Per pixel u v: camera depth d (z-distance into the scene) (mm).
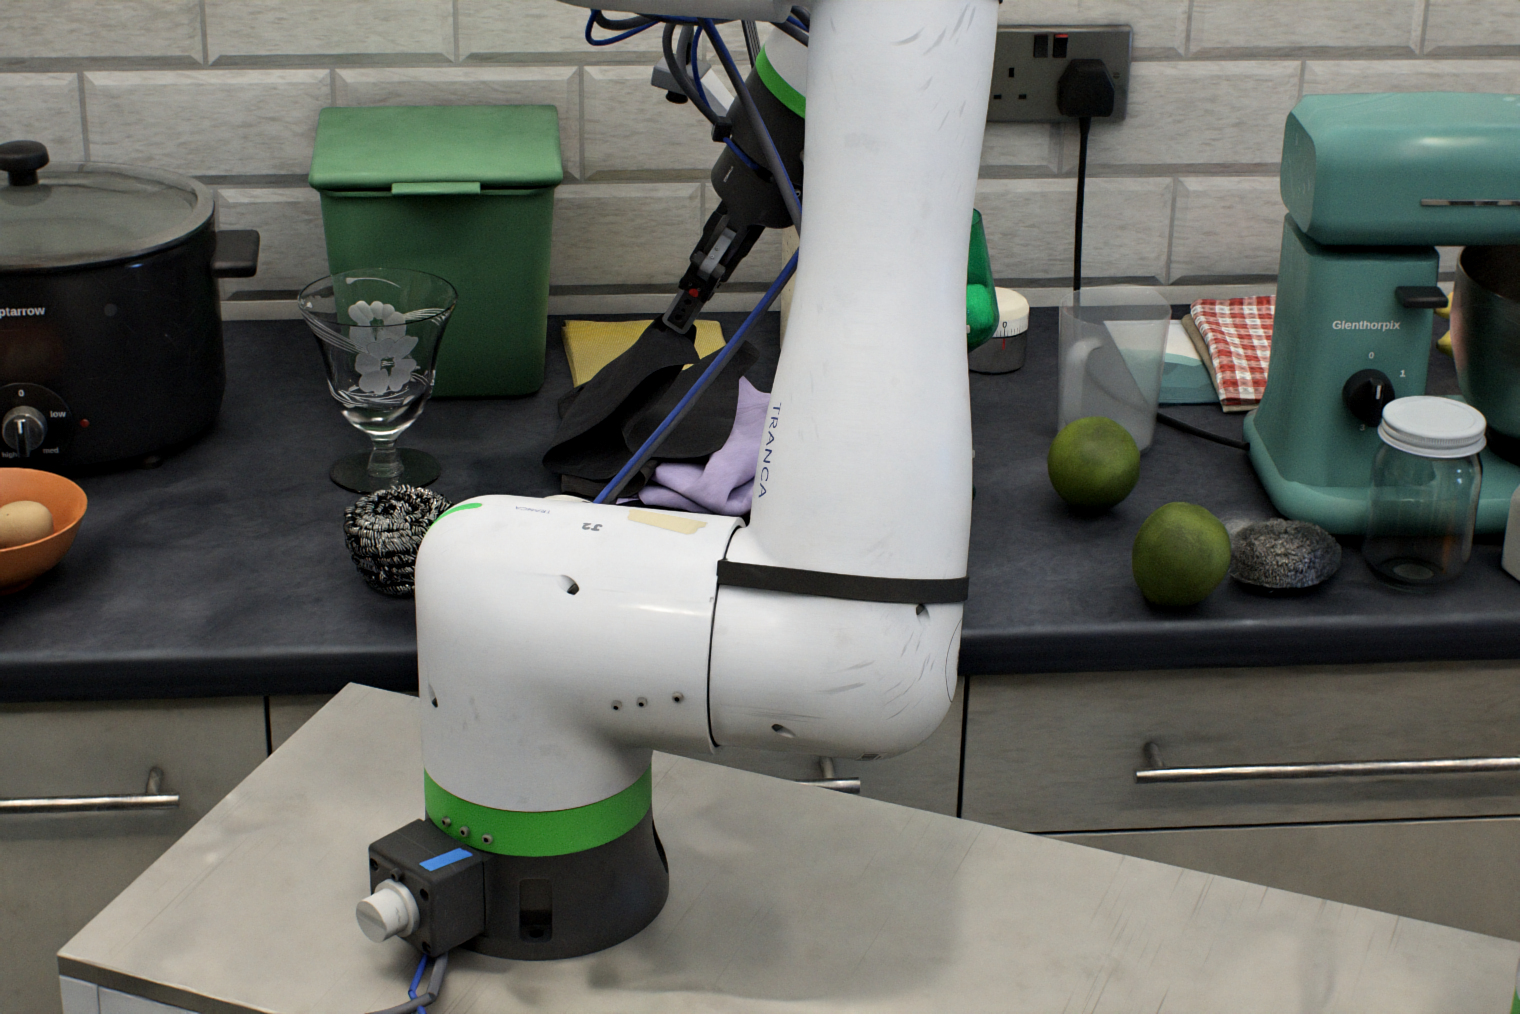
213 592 1970
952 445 1509
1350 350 2048
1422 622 1973
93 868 1982
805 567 1497
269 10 2318
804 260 1521
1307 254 2038
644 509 1564
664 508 2108
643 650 1504
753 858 1694
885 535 1489
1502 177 1992
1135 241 2484
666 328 2129
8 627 1917
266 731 1947
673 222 2435
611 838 1590
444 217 2202
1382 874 2090
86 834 1969
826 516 1491
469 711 1541
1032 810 2035
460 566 1527
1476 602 1994
